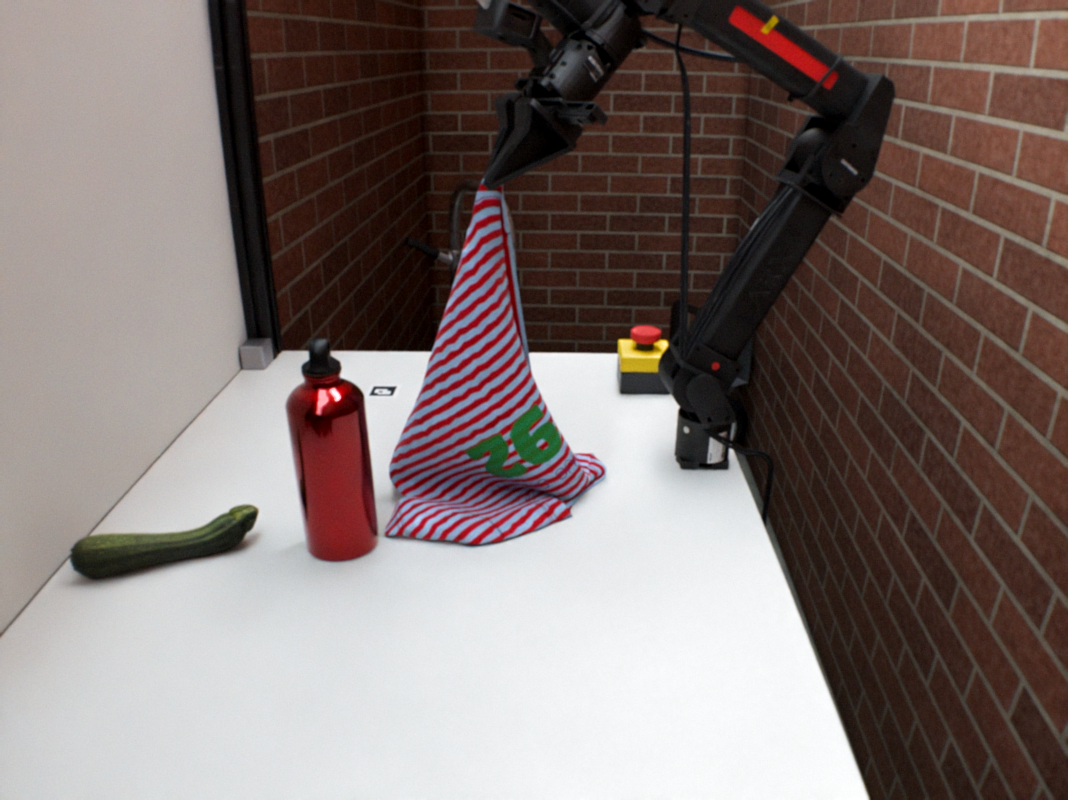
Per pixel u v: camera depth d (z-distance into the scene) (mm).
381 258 2368
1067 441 920
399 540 757
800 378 2145
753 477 2694
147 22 830
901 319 1457
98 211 762
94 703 551
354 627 642
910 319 1415
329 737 534
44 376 681
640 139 2919
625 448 931
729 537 763
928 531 1317
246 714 551
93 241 755
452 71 2847
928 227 1335
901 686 1392
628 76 2827
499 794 494
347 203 1994
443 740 535
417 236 2893
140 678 578
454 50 2815
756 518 793
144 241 859
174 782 491
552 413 1018
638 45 727
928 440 1330
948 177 1253
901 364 1455
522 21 645
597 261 3119
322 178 1787
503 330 734
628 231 3065
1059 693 902
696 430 863
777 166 2410
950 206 1248
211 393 1050
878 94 718
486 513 784
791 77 718
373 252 2272
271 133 1469
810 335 2056
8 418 630
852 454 1717
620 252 3100
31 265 657
